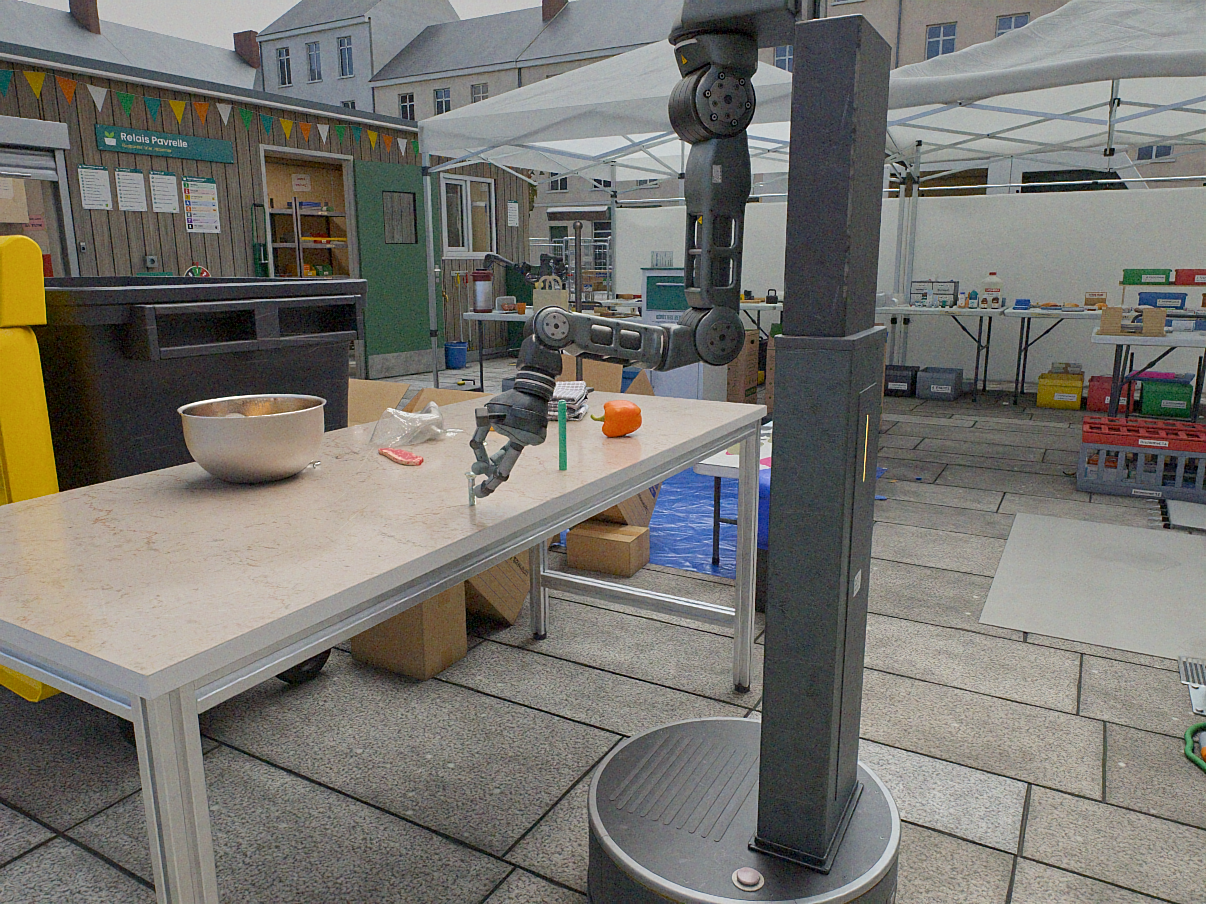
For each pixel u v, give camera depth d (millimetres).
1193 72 4118
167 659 823
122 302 1690
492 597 2664
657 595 2453
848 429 1171
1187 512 3861
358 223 8077
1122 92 6193
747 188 1290
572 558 3287
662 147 8610
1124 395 6426
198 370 1894
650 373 5380
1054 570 3232
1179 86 6009
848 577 1266
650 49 6712
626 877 1333
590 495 1466
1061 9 5299
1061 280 7220
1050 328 6878
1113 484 4248
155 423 1833
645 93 5658
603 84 6166
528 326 1261
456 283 9459
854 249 1162
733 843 1370
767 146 8185
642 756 1610
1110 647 2599
